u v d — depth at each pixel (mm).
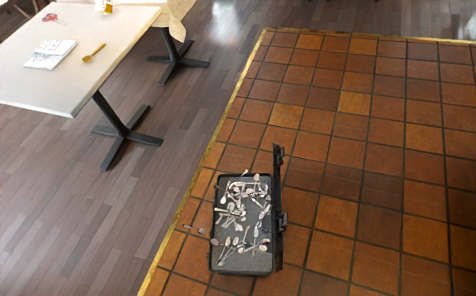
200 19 2738
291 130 1824
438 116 1729
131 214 1636
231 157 1769
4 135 2178
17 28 3180
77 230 1624
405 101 1832
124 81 2349
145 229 1571
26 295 1451
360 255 1343
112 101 2226
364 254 1343
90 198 1737
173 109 2079
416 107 1790
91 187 1783
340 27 2367
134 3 1552
